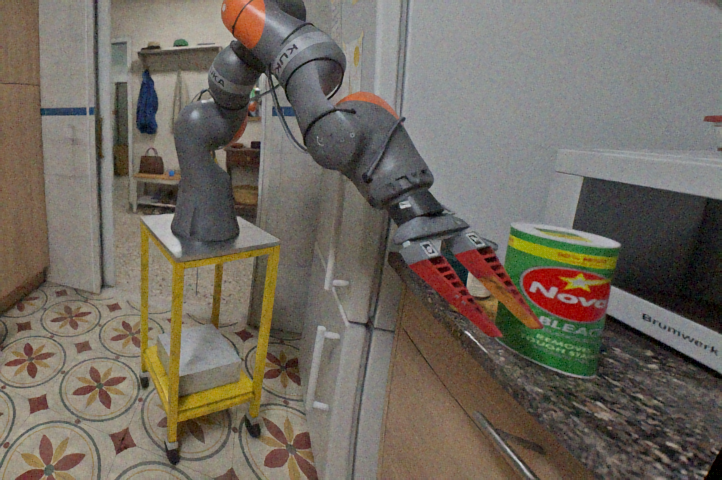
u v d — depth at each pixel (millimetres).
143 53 3774
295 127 1535
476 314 337
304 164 1539
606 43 546
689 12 517
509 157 607
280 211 1613
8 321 1816
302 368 1268
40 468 999
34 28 1996
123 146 6130
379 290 739
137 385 1359
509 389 376
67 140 2069
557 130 578
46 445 1077
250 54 806
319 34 579
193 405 1025
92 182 2036
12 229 1889
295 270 1614
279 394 1266
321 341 836
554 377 374
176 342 947
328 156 486
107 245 2191
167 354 1163
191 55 3616
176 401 983
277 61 624
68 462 1019
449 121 638
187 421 1168
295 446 1052
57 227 2195
